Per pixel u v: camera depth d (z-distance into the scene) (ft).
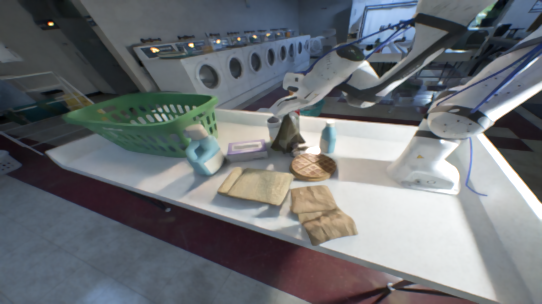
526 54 1.005
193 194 2.177
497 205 1.718
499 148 6.236
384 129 2.845
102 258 3.920
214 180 2.361
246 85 11.555
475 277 1.323
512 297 1.218
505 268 1.358
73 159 2.967
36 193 5.770
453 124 1.264
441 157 1.757
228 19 12.680
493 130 7.207
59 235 4.455
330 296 3.133
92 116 2.880
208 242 4.074
